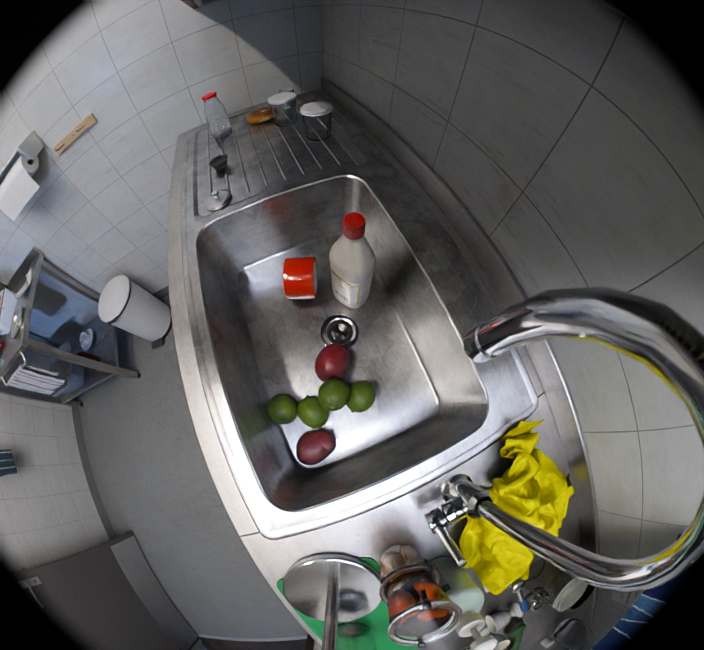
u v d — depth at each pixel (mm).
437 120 347
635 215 126
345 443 498
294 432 503
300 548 276
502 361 368
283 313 585
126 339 1270
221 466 312
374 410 521
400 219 450
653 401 143
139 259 1003
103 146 429
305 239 634
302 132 561
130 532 826
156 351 1256
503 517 178
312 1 304
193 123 589
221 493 298
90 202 567
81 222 600
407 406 525
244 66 476
